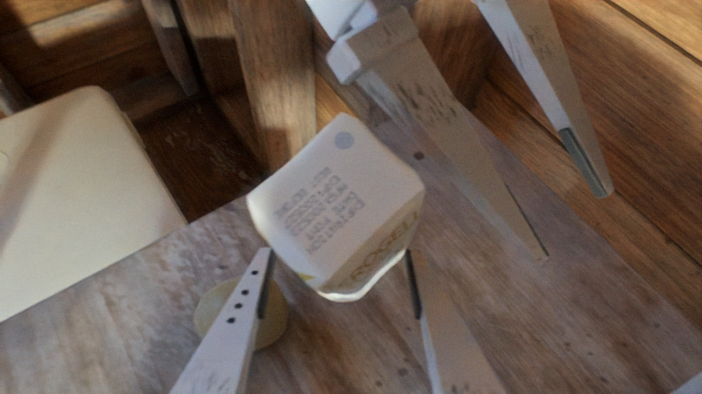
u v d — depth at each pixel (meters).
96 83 1.316
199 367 0.122
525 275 0.294
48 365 0.253
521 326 0.276
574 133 0.173
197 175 1.268
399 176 0.124
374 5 0.140
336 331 0.270
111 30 1.226
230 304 0.143
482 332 0.273
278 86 0.959
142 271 0.284
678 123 0.386
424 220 0.312
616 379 0.263
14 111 1.080
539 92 0.174
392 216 0.123
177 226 0.756
